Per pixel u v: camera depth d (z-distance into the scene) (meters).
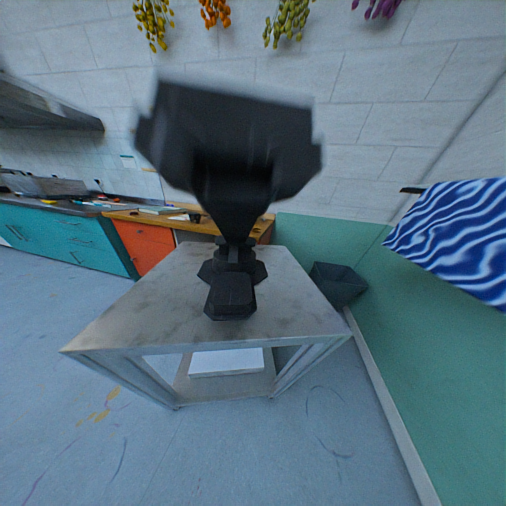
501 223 0.265
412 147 0.777
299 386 0.720
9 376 0.657
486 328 0.441
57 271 1.384
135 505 0.422
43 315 0.950
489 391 0.403
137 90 0.940
